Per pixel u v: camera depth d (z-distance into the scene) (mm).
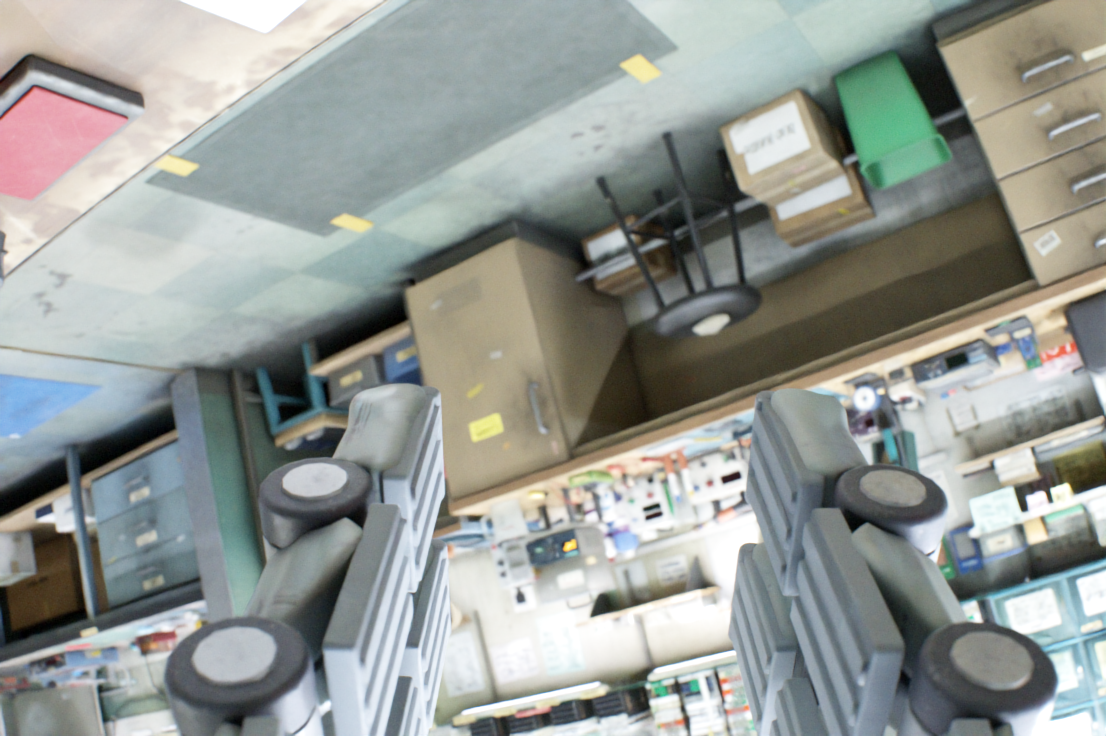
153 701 4363
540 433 2702
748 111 2571
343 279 2995
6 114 368
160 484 3574
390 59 1972
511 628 3427
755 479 156
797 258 3049
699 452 2808
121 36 364
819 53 2351
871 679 100
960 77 2216
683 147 2692
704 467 2886
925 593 108
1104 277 1997
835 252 2988
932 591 108
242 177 2264
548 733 3135
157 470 3590
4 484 4154
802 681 134
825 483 130
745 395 2443
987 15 2243
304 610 107
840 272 2921
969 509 2703
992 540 2433
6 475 4033
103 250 2416
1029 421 2640
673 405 3154
